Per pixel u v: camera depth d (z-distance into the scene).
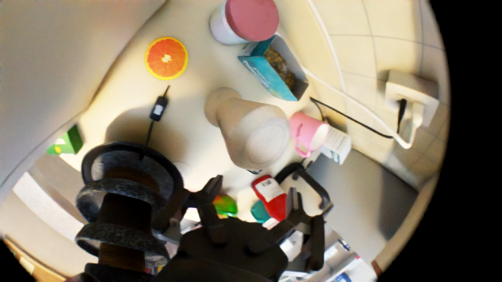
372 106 0.190
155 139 0.277
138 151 0.210
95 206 0.154
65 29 0.058
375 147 0.237
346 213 0.254
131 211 0.138
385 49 0.093
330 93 0.309
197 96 0.275
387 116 0.150
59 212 0.234
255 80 0.297
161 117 0.268
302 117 0.327
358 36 0.133
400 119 0.077
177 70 0.246
